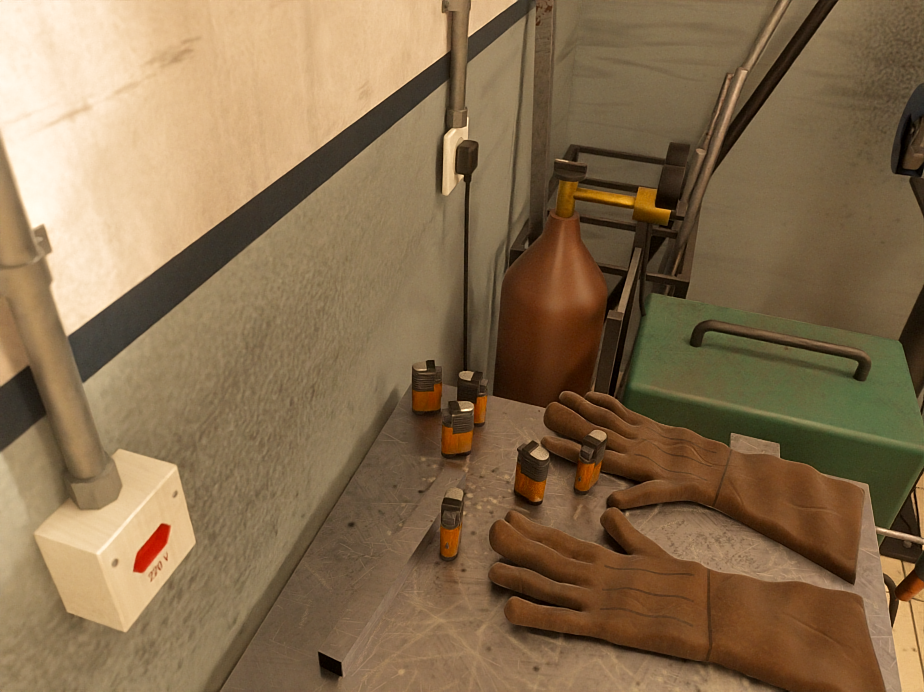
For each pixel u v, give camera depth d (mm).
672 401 1080
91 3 396
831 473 1064
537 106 1370
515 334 1183
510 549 766
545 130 1390
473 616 732
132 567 460
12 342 393
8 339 390
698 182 1452
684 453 900
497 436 942
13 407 402
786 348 1178
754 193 1924
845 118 1764
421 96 896
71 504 454
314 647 698
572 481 884
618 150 1972
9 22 352
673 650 696
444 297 1185
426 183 982
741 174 1908
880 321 2005
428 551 793
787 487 857
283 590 747
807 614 723
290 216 650
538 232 1509
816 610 727
